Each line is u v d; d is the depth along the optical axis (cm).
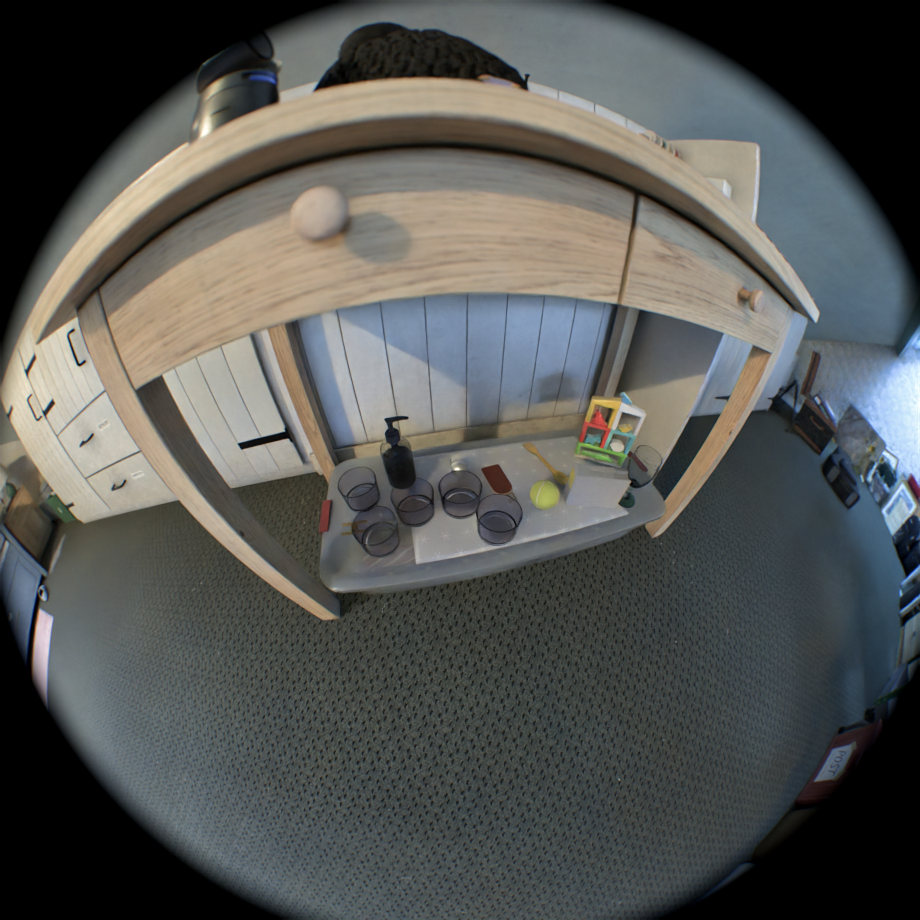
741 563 61.0
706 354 48.9
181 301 9.4
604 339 77.3
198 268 8.6
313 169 7.6
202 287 9.7
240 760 22.8
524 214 12.9
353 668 47.1
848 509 67.6
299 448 79.5
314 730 35.0
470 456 72.0
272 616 52.4
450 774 31.8
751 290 18.0
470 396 82.5
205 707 29.1
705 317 20.8
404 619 56.5
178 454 17.7
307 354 59.3
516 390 84.9
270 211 8.5
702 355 50.2
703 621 50.9
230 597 53.2
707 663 42.4
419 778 30.7
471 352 72.1
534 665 49.4
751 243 10.1
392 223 11.9
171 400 16.5
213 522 24.3
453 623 56.4
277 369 58.9
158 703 21.7
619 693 42.5
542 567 66.4
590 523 57.7
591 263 16.1
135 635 32.1
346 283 13.9
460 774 31.9
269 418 66.6
